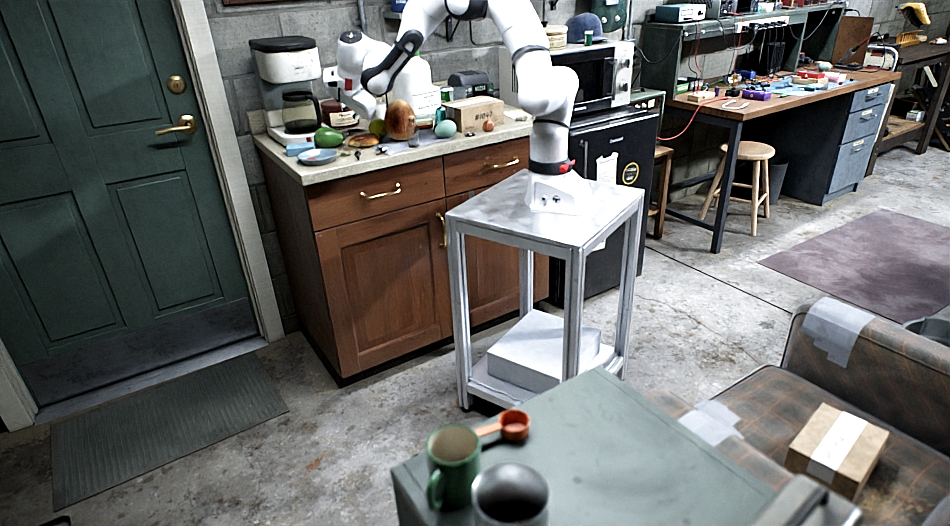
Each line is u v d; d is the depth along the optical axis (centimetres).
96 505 177.7
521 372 192.3
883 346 137.9
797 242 315.8
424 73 214.3
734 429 136.6
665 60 296.4
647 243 322.2
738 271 290.1
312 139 197.2
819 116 343.0
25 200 191.2
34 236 195.9
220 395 220.6
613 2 274.2
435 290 219.2
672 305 264.8
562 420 102.7
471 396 205.6
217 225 227.5
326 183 178.8
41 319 206.6
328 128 192.0
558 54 223.4
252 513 172.7
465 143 198.1
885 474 123.9
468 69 255.6
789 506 68.8
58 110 186.2
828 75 321.2
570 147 224.4
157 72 197.2
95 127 193.7
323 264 188.9
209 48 196.1
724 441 111.3
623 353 209.2
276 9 204.9
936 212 343.1
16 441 203.8
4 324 200.7
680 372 222.4
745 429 136.4
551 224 161.4
